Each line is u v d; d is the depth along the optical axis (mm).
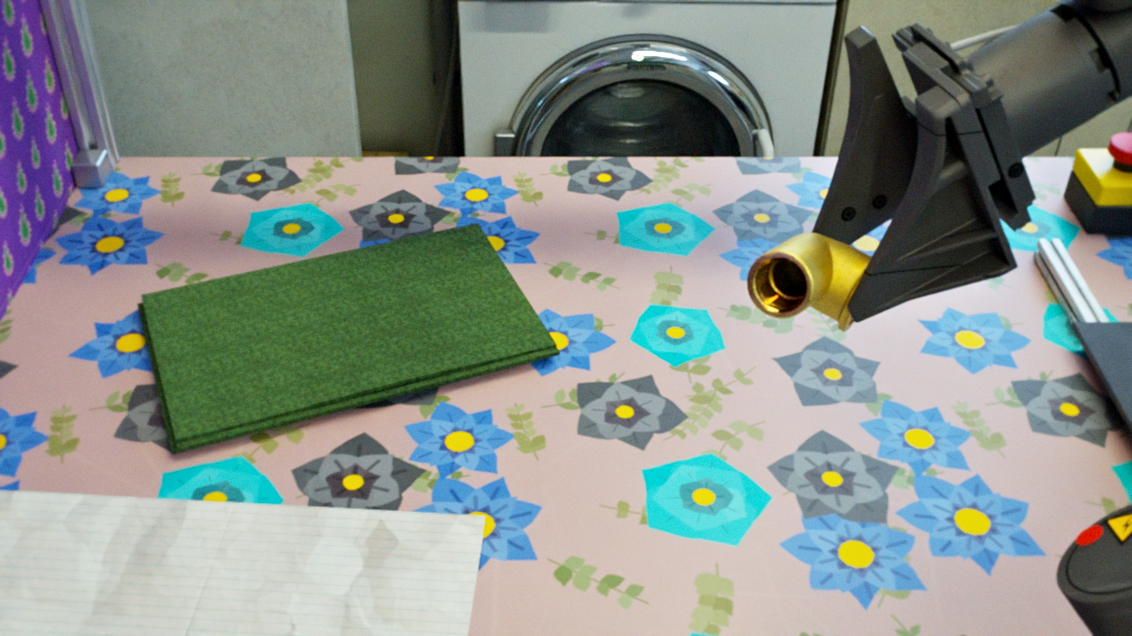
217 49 1708
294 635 769
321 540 832
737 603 794
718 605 793
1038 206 1182
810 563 822
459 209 1165
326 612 784
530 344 980
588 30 1956
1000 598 801
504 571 813
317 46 1711
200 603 788
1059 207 1181
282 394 928
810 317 1038
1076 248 1126
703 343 1008
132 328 1014
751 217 1160
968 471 893
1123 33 557
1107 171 1131
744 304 1051
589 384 965
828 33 1960
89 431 915
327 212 1157
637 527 846
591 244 1121
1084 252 1121
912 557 827
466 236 1101
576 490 873
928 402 953
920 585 808
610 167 1230
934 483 883
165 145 1798
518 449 906
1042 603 798
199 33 1692
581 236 1131
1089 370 987
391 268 1058
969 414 943
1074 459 905
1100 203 1122
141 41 1696
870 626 781
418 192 1188
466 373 955
